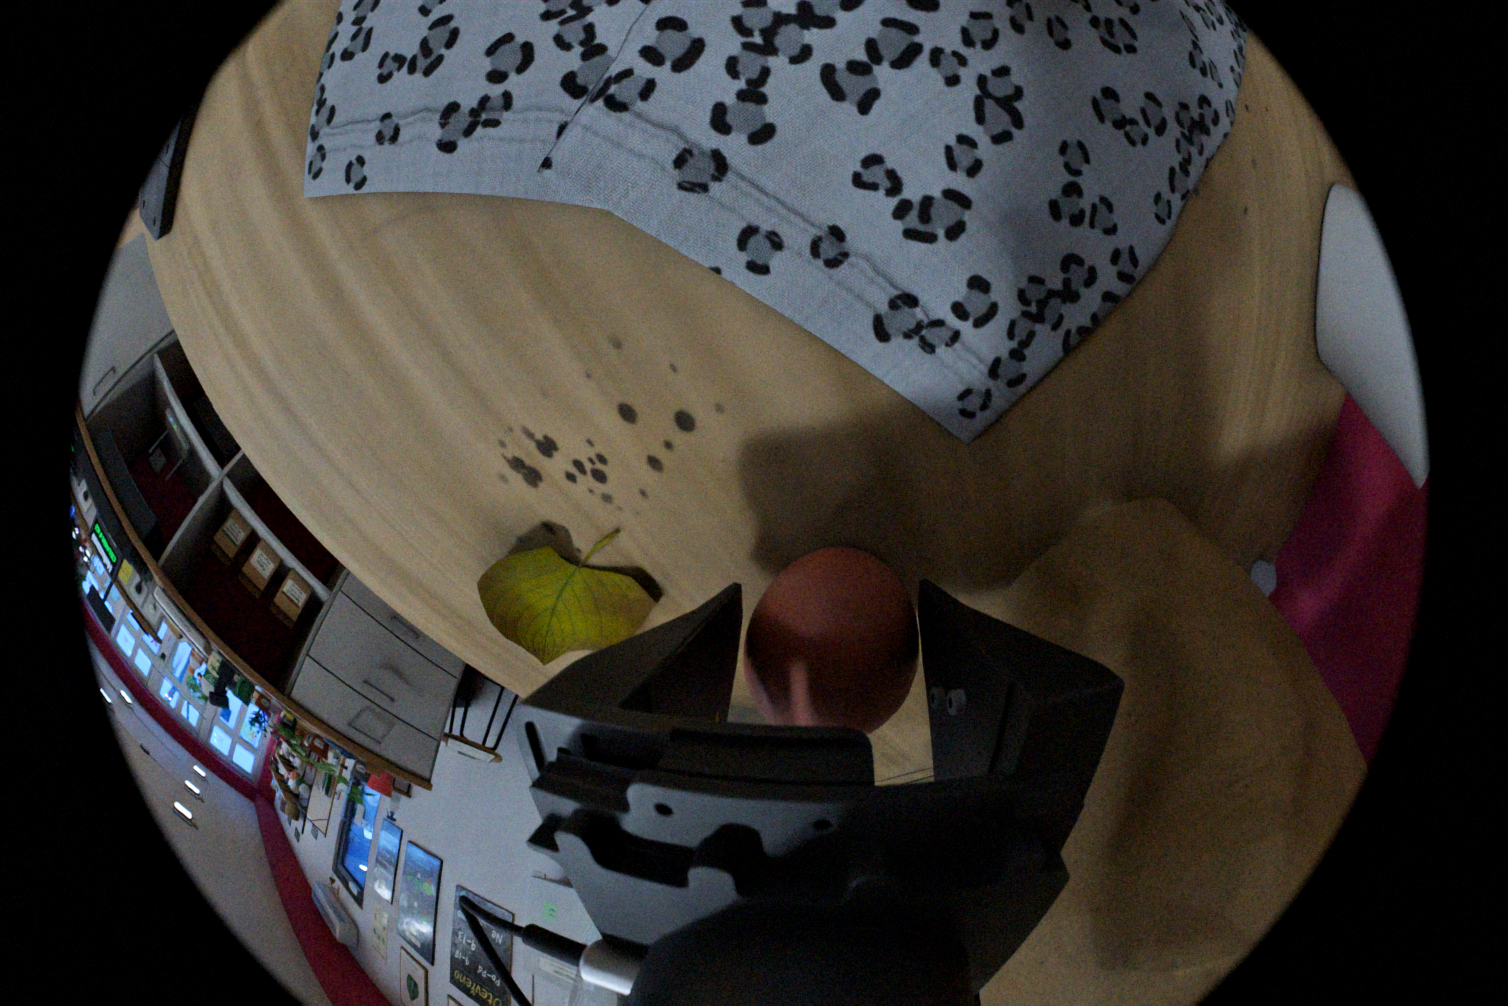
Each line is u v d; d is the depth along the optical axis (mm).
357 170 55
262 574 725
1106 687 50
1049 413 111
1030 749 53
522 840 1208
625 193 72
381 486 128
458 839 1286
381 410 106
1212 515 146
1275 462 119
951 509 137
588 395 109
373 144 52
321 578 1241
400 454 118
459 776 1599
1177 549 106
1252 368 87
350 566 163
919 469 126
